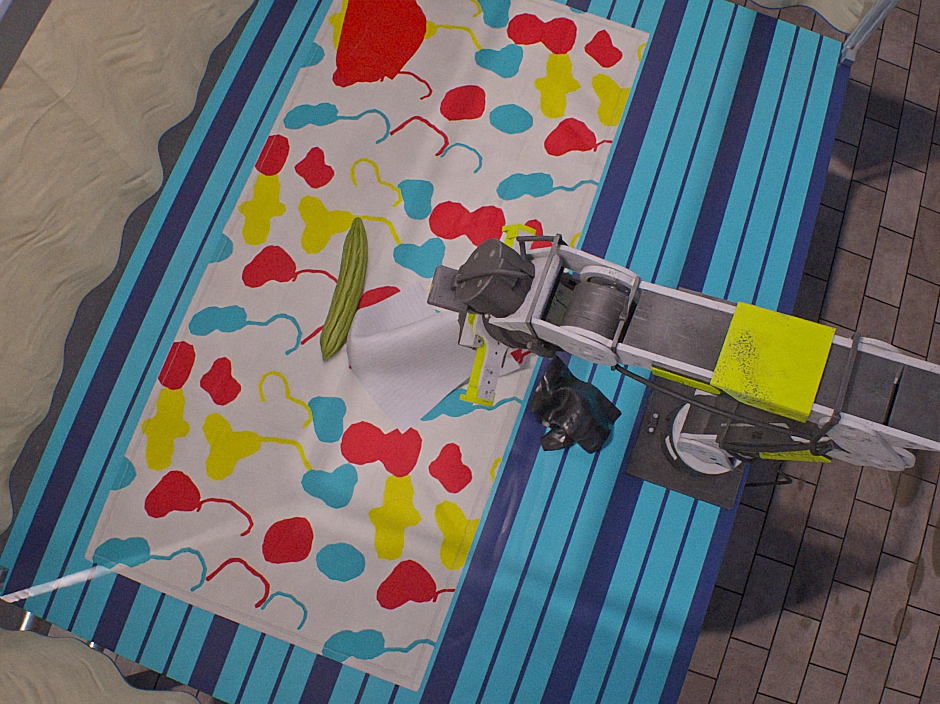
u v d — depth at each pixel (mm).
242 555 917
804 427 626
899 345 1769
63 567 913
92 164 881
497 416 953
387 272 993
